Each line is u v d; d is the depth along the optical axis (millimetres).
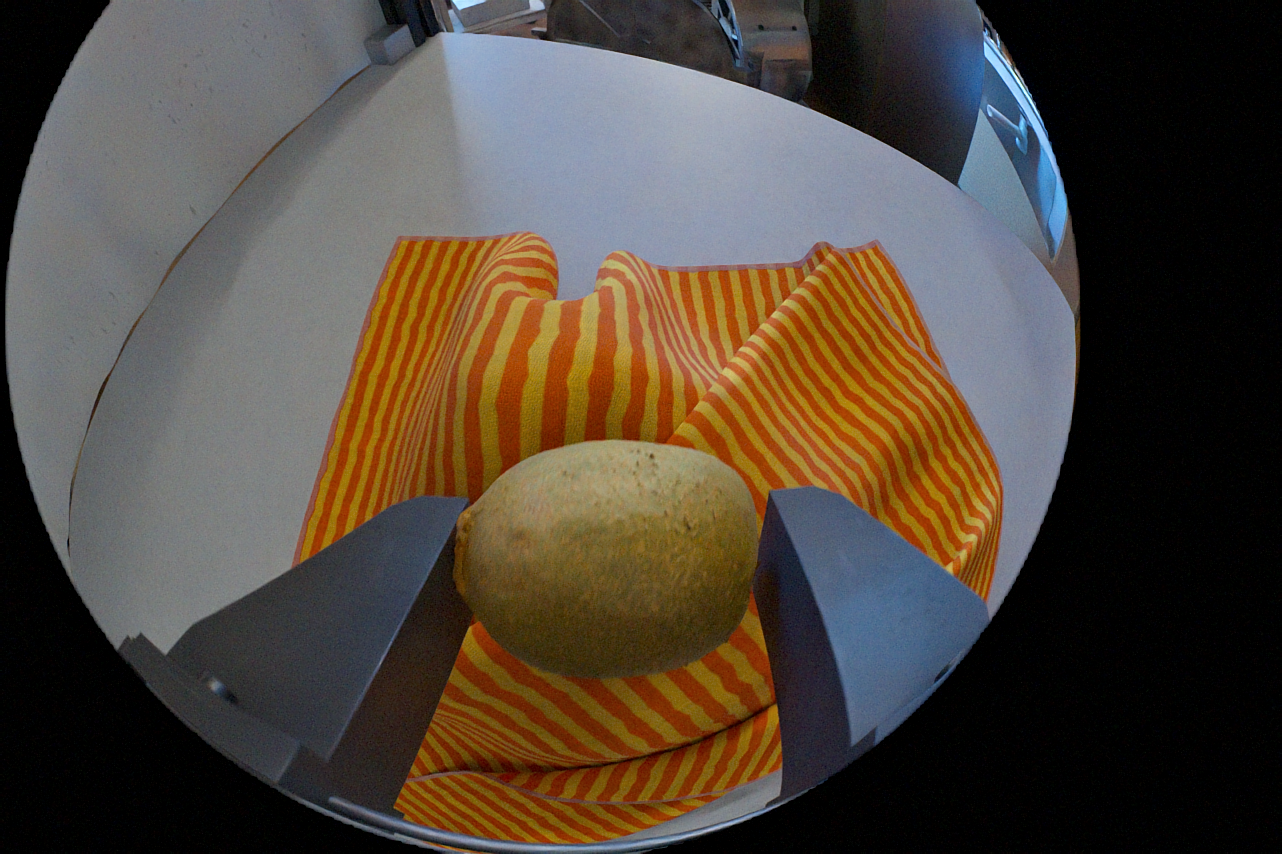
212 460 260
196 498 247
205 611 203
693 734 121
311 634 54
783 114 338
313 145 415
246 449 261
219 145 374
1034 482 139
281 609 59
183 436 273
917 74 478
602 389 146
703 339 243
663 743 119
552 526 71
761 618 79
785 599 68
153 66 252
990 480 163
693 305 260
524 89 396
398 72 459
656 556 67
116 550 225
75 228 239
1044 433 152
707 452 152
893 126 576
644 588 65
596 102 371
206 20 281
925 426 190
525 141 357
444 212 331
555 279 266
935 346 220
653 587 65
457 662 121
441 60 455
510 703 123
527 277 226
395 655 55
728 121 339
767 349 201
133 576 212
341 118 431
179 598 206
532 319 164
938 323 228
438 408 169
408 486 175
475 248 304
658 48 610
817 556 65
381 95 438
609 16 606
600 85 384
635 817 109
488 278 202
